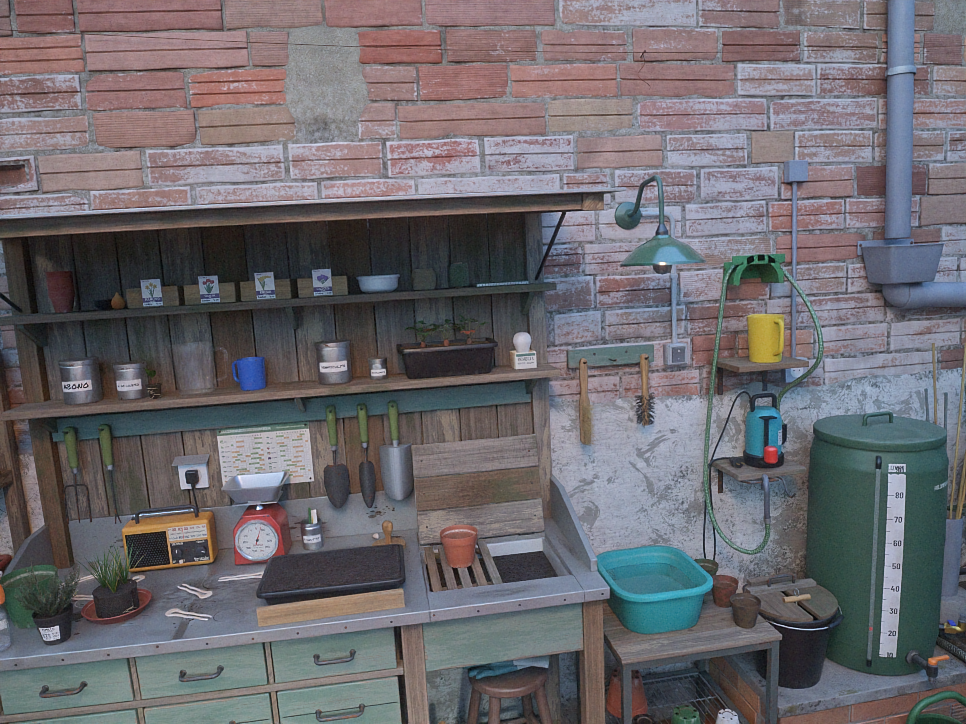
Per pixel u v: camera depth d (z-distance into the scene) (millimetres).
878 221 2392
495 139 2151
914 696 2143
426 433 2205
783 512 2493
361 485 2131
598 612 1803
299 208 1464
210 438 2102
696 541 2453
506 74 2128
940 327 2491
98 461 2060
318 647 1702
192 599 1818
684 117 2235
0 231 1379
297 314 2086
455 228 2129
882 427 2187
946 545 2357
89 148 1979
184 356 2057
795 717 2081
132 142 1990
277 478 2116
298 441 2144
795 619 2063
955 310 2494
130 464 2076
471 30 2097
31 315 1823
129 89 1972
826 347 2433
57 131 1957
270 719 1709
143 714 1664
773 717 1997
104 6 1926
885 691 2112
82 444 2046
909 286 2338
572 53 2153
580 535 1945
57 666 1608
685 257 1902
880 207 2387
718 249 2316
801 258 2367
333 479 2102
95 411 1870
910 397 2506
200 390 2037
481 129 2143
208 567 2019
